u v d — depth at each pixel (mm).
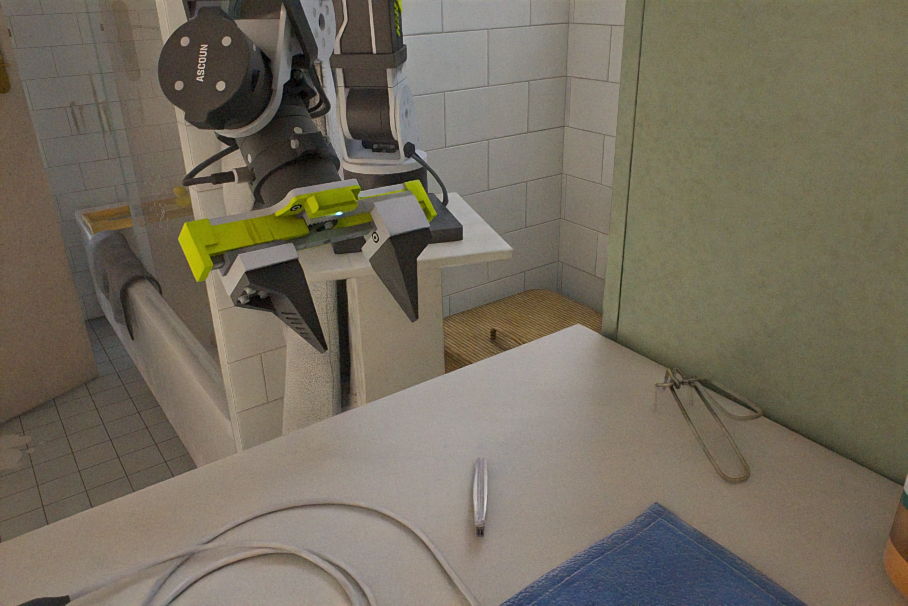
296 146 473
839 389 465
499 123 1371
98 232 2277
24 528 1714
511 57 1336
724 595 364
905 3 378
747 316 509
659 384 509
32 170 2034
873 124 406
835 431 475
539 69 1384
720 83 479
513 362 590
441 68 1257
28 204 2045
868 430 456
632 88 543
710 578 374
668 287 562
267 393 1271
